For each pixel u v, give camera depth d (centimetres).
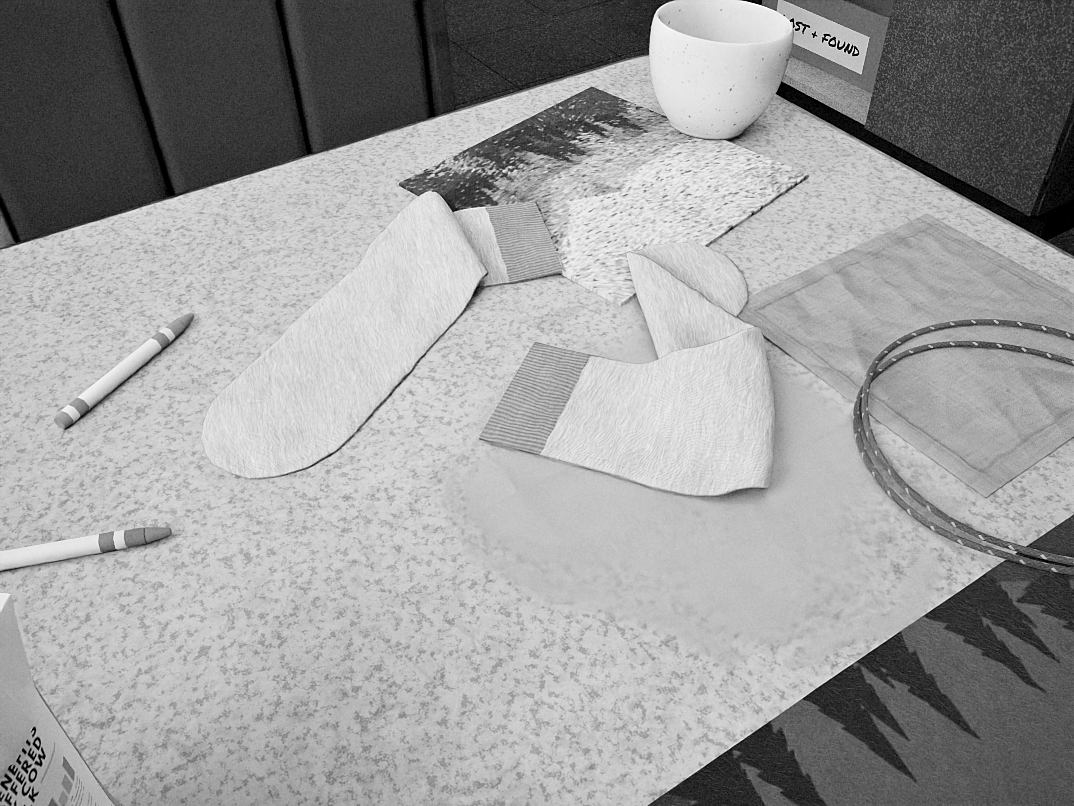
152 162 101.5
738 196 60.7
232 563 41.0
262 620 38.9
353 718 35.8
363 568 40.7
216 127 103.0
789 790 33.3
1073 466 44.4
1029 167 174.4
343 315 52.6
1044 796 33.0
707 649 37.7
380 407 47.7
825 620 38.6
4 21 87.7
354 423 46.6
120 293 54.6
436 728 35.5
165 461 45.2
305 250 57.4
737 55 60.2
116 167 99.5
